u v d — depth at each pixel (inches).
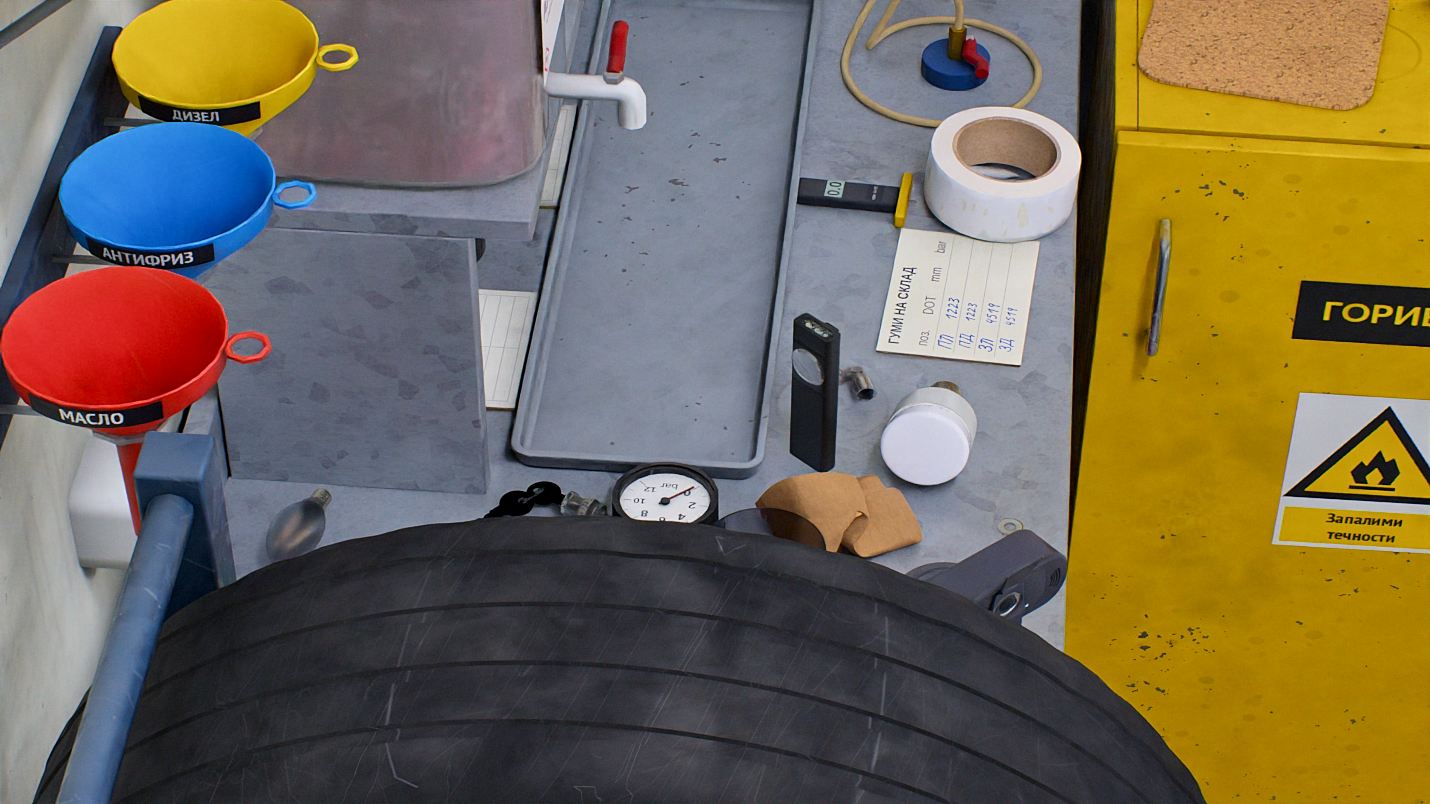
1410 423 111.98
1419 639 119.85
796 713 61.99
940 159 102.31
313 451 93.98
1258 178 104.83
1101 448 114.22
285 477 94.87
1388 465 113.52
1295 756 125.23
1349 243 106.44
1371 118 105.10
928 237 102.89
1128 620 120.48
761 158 105.78
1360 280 107.55
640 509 93.11
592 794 60.31
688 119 107.27
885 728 62.56
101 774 62.05
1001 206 101.51
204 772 63.18
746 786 60.59
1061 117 107.56
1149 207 106.14
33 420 78.12
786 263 100.97
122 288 73.12
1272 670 121.78
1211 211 106.01
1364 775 125.71
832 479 91.95
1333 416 112.07
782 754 61.31
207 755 63.35
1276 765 125.72
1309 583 118.20
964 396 97.71
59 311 72.79
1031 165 104.70
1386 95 106.00
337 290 89.33
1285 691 122.57
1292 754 125.16
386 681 62.80
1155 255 107.60
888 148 106.35
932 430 93.24
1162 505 115.98
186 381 72.47
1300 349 110.01
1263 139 104.48
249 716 63.51
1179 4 109.33
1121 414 112.95
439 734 61.44
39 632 79.97
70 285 72.65
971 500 94.49
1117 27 108.65
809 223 103.57
